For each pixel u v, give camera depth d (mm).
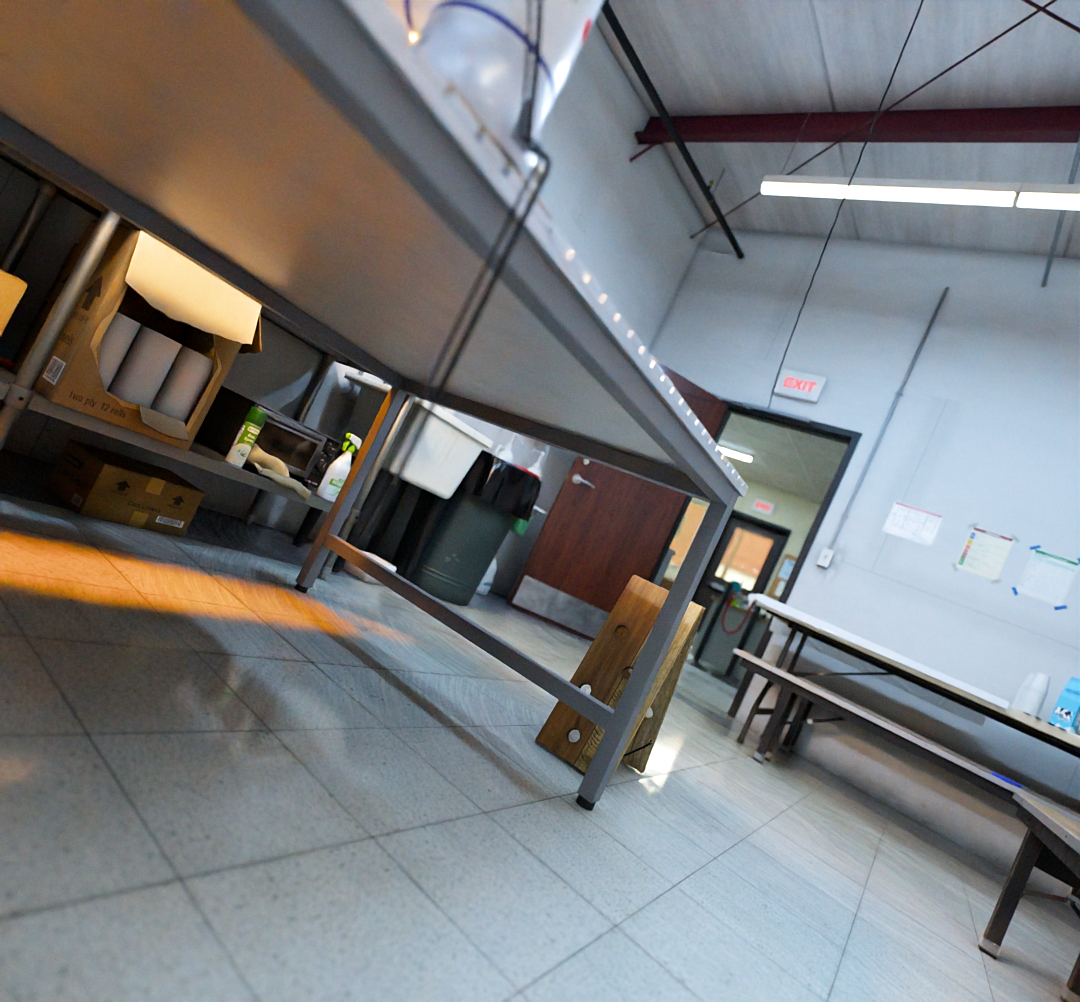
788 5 3017
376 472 2522
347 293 1370
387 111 530
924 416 4066
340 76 492
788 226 4813
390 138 543
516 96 643
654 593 1872
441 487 3013
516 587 4355
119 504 1936
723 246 5190
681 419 1129
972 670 3569
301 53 480
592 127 3873
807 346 4590
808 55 3245
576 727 1741
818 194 3399
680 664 1864
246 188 995
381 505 597
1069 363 3752
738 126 3868
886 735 2785
